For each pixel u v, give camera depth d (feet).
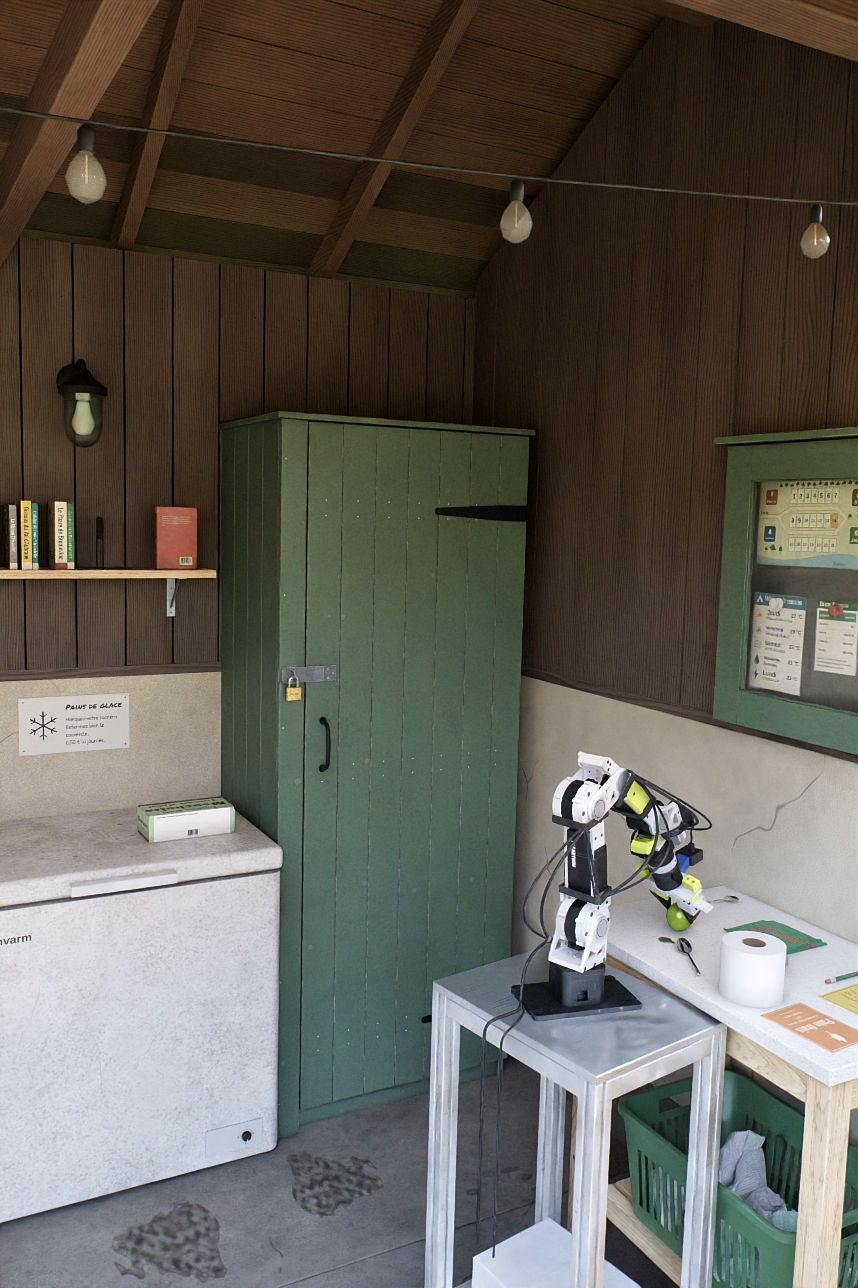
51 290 9.330
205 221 10.047
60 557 9.198
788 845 7.667
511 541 9.885
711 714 8.319
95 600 9.801
